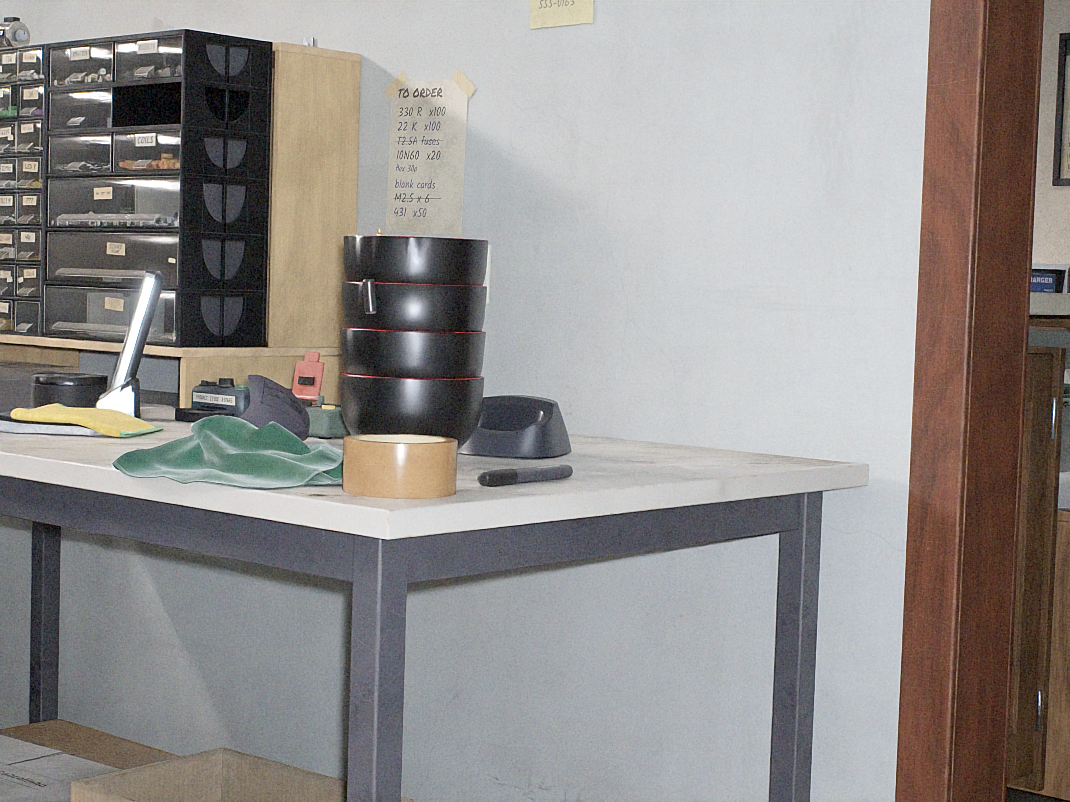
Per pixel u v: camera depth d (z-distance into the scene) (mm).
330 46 2708
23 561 3269
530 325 2462
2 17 3272
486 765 2535
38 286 2753
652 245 2323
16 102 2781
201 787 2375
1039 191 5762
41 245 2676
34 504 1948
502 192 2490
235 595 2883
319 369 2253
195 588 2949
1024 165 2095
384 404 1888
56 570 3100
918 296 2062
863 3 2113
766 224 2208
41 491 1939
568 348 2419
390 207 2631
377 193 2650
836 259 2145
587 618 2409
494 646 2520
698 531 1943
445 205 2559
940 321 2044
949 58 2029
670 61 2297
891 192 2095
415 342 1880
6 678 3314
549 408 2052
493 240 2503
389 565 1600
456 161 2543
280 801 2330
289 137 2573
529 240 2460
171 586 2990
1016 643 3125
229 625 2894
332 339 2656
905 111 2081
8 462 1913
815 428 2170
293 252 2591
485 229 2512
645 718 2349
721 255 2253
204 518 1760
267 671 2836
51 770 2698
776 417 2206
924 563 2065
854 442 2135
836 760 2162
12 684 3302
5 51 2729
